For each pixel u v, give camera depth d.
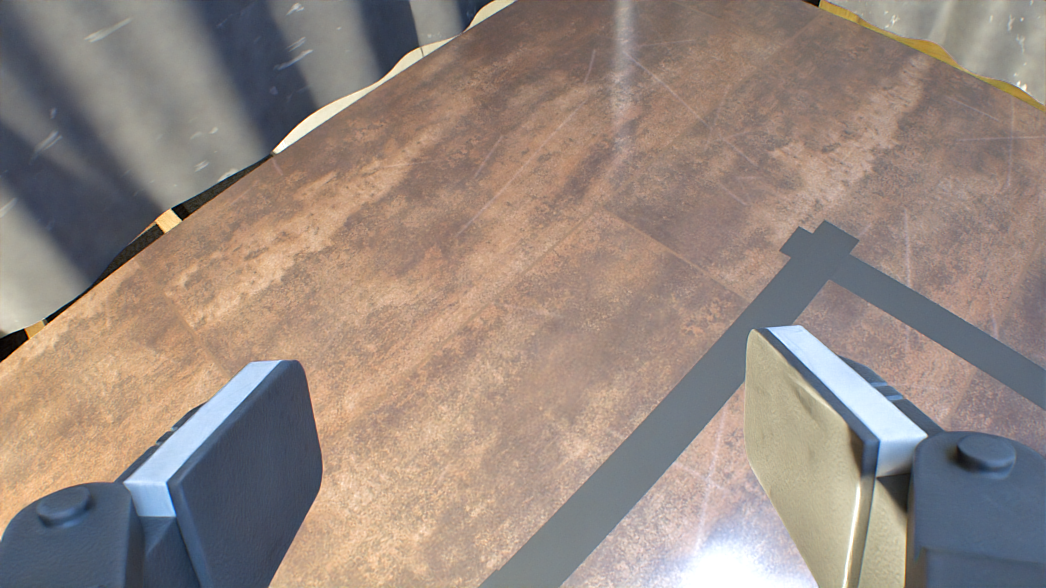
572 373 0.475
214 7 0.531
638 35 0.711
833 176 0.563
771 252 0.520
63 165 0.508
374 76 0.699
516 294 0.520
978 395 0.429
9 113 0.449
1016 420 0.415
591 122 0.631
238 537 0.071
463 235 0.561
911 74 0.639
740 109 0.624
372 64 0.688
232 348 0.516
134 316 0.547
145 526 0.060
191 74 0.549
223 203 0.618
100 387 0.506
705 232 0.538
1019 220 0.515
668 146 0.602
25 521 0.052
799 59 0.665
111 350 0.527
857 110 0.611
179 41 0.523
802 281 0.501
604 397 0.461
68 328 0.547
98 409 0.494
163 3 0.493
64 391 0.507
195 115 0.577
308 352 0.507
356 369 0.494
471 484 0.433
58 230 0.526
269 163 0.644
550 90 0.666
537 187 0.586
